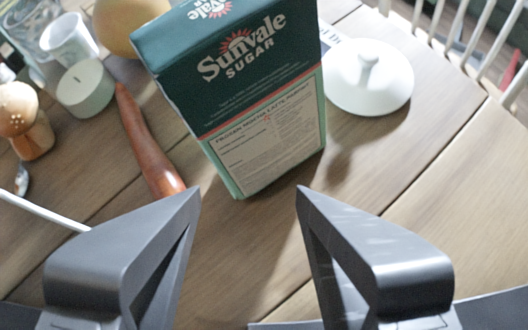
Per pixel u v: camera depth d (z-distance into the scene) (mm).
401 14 1303
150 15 338
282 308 273
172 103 179
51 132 379
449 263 72
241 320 275
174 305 112
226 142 229
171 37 164
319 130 288
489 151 286
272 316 272
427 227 274
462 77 320
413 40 348
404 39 350
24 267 332
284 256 290
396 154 304
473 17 1240
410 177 294
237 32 163
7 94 306
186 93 179
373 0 1358
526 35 1042
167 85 166
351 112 321
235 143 235
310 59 210
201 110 194
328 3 389
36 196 364
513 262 244
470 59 1161
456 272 254
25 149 356
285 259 289
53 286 69
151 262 89
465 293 246
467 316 208
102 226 94
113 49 361
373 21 367
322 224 110
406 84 316
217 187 325
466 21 1237
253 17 161
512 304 201
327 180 308
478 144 291
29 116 326
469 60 1160
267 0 162
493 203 268
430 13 1268
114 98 393
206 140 217
